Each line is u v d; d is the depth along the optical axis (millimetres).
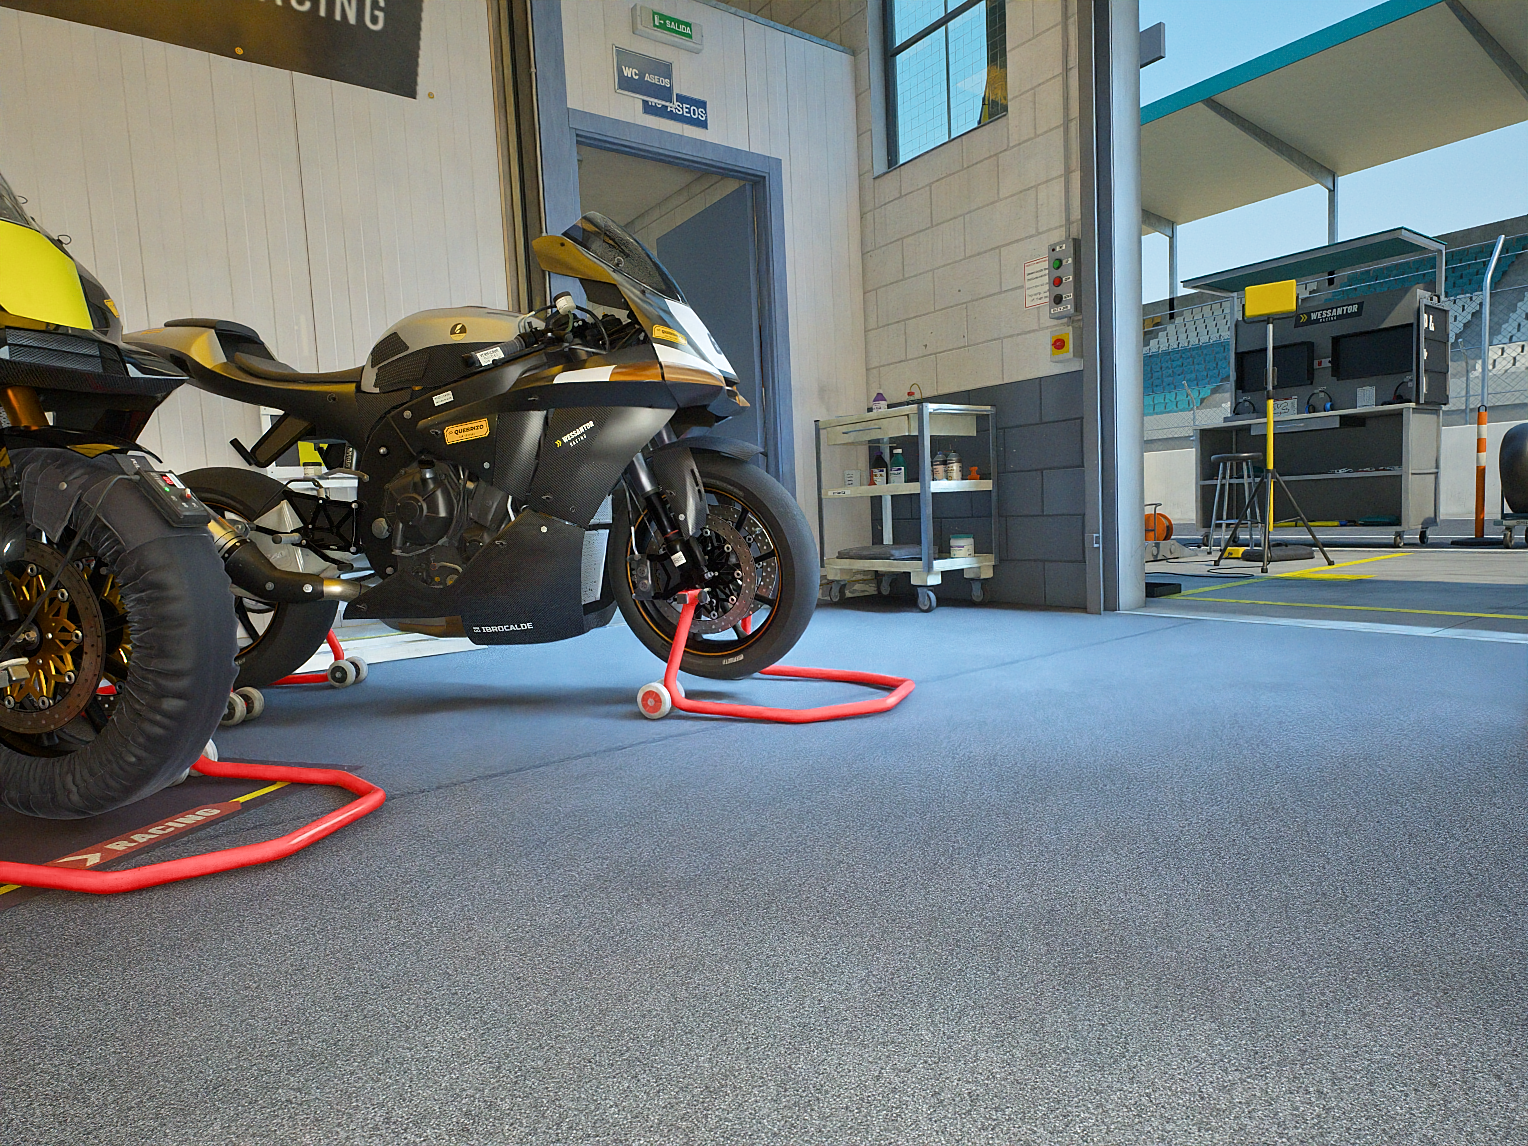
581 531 2091
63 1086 780
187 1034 853
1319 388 6951
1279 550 5533
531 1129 697
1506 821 1220
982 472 4061
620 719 2085
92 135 2719
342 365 3161
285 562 2267
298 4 3024
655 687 2058
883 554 4053
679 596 2080
